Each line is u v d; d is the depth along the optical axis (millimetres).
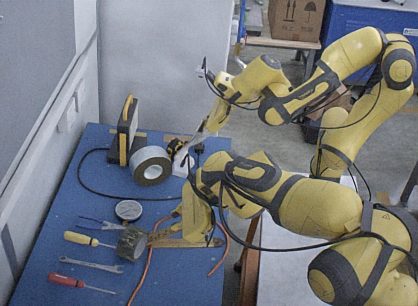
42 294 1082
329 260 609
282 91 1355
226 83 1434
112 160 1590
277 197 794
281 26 3308
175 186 1503
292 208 750
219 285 1128
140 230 1211
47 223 1328
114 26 1942
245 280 1718
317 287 605
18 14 1068
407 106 3208
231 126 3071
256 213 969
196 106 2033
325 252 634
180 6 1860
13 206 1061
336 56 1274
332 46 1306
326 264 605
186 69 1967
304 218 715
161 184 1511
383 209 676
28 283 1112
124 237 1187
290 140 2920
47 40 1283
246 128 3049
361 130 1286
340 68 1266
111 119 2136
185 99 2027
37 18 1193
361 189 2456
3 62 1003
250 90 1401
